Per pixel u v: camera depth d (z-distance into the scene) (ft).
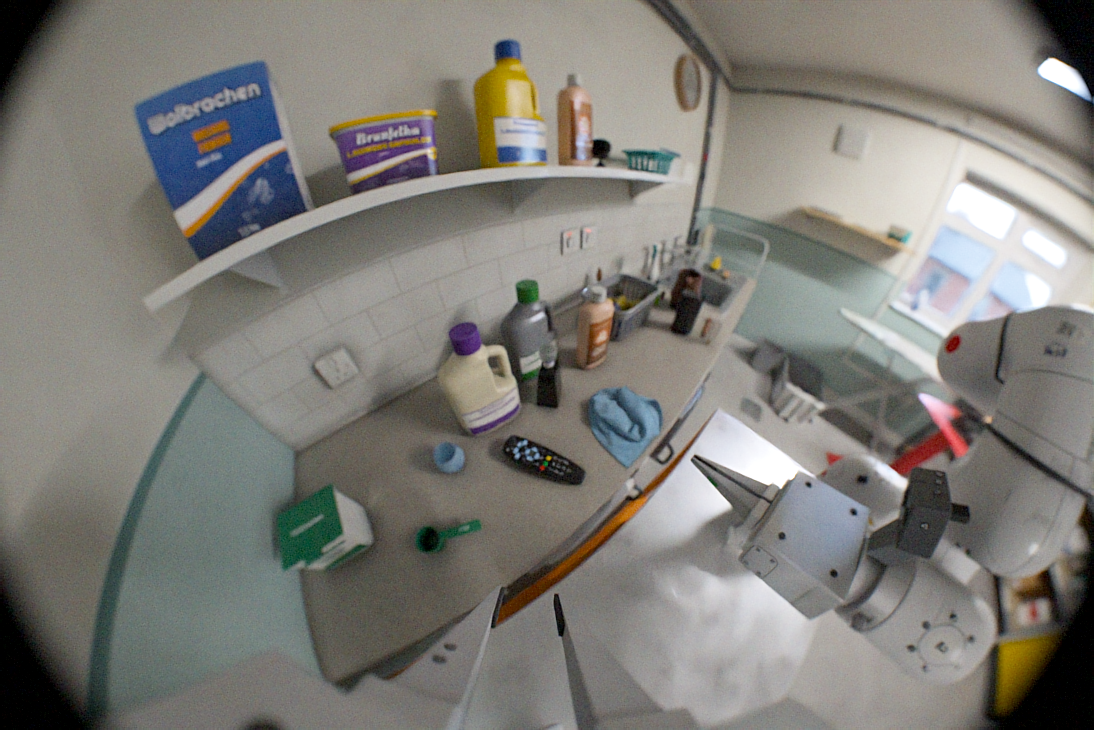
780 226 4.214
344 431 1.794
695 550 0.954
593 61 1.556
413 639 0.688
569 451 1.700
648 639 0.639
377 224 1.402
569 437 1.794
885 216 2.026
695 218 4.717
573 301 3.334
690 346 2.545
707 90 2.827
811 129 2.488
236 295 0.889
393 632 0.696
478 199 1.815
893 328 2.532
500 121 1.124
